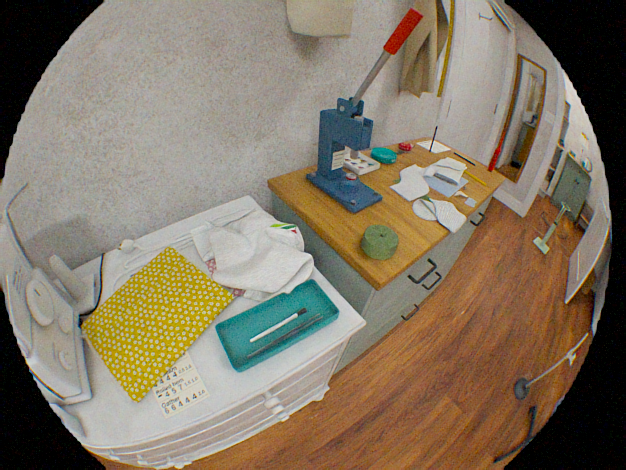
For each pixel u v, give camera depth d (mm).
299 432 830
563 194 2072
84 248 464
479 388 896
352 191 601
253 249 472
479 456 584
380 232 474
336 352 473
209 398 283
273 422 687
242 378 311
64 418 124
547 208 2232
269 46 467
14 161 196
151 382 272
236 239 453
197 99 459
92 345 277
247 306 404
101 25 202
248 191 699
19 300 136
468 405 841
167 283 389
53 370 158
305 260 424
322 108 667
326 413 897
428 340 1146
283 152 688
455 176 730
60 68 192
